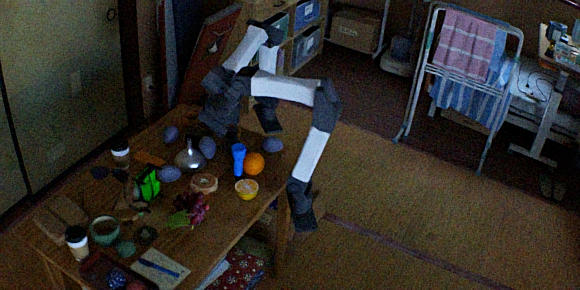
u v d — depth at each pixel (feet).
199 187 5.274
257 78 4.405
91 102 8.719
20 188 7.880
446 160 10.018
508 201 9.113
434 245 8.090
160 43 9.004
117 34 8.667
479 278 7.533
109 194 5.196
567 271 7.659
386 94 11.971
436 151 10.247
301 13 11.580
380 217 8.559
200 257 4.630
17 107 7.116
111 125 9.476
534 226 8.577
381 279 7.460
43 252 4.449
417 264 7.737
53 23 7.171
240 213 5.142
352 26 12.812
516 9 11.549
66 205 4.825
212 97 4.956
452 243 8.146
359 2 13.833
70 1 7.310
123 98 9.516
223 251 4.718
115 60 8.893
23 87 7.091
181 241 4.768
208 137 5.705
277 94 4.445
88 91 8.540
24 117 7.332
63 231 4.551
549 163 9.804
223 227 4.966
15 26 6.470
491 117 10.324
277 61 11.318
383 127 10.801
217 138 6.143
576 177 9.917
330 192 8.990
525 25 11.635
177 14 8.846
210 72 4.562
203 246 4.743
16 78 6.886
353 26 12.797
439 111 11.564
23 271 6.903
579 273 7.610
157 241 4.738
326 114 4.317
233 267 6.755
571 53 9.323
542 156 9.920
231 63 5.365
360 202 8.833
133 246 4.543
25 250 7.244
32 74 7.173
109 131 9.484
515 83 10.420
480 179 9.602
